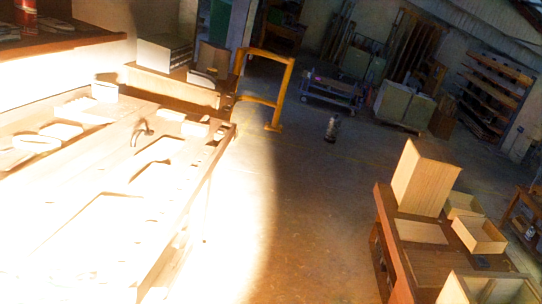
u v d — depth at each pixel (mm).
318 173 3812
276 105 4021
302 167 3736
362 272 2792
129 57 2087
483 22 12024
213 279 1960
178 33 2640
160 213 1260
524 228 4743
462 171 6557
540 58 14078
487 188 6392
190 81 2248
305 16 8978
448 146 7638
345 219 3323
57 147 1355
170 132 1740
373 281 2768
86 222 1072
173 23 2543
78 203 1139
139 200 1242
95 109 1614
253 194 2871
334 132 4635
